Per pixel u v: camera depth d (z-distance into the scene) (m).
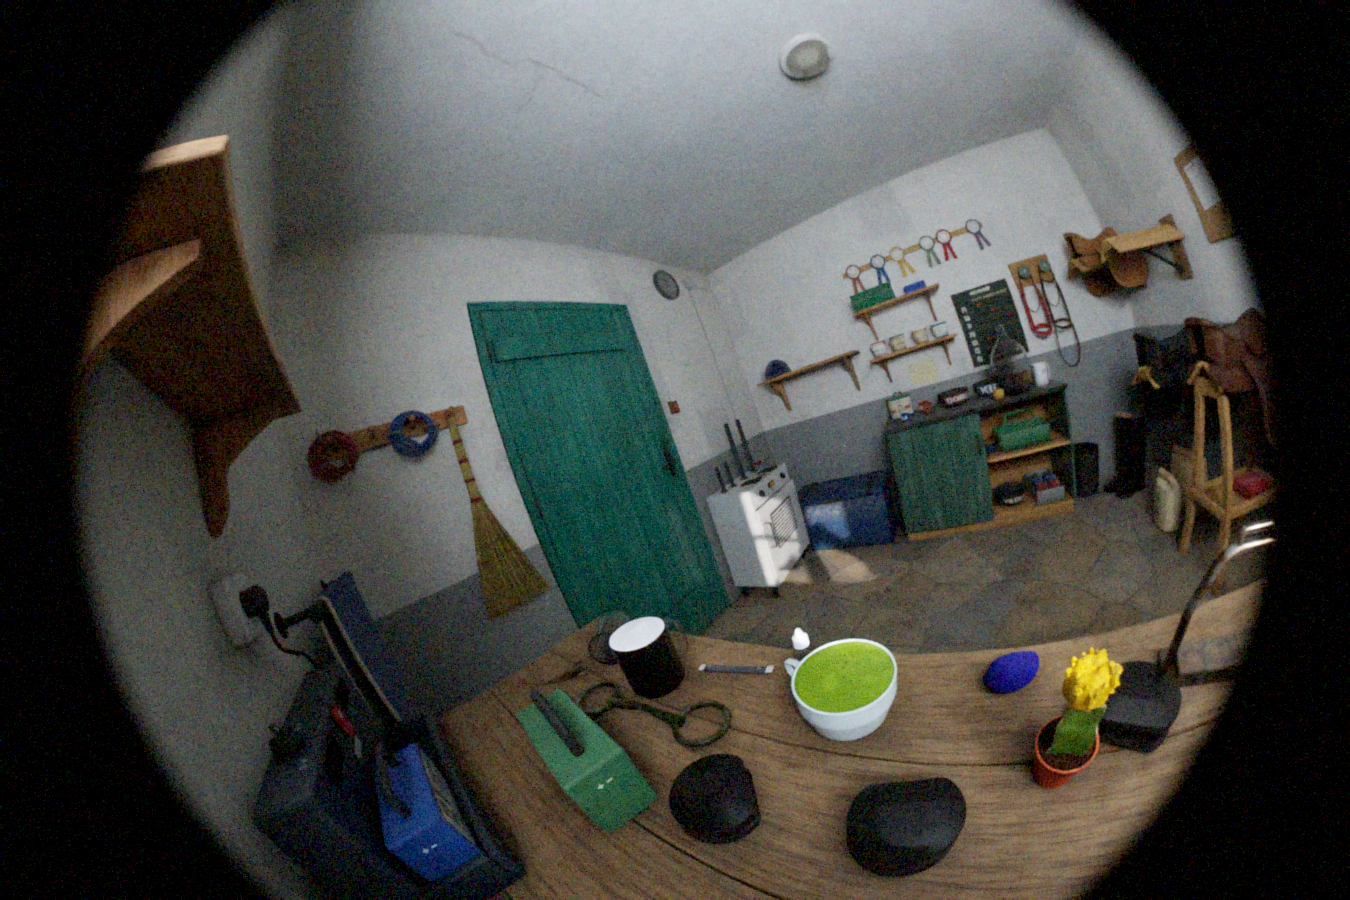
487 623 1.089
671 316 2.321
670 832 0.194
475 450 1.214
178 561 0.103
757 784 0.227
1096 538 0.909
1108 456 1.182
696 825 0.178
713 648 0.484
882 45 0.584
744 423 2.724
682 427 2.150
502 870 0.137
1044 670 0.174
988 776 0.124
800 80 0.837
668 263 2.408
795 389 2.673
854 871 0.108
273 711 0.163
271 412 0.276
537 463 1.402
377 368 0.962
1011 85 0.556
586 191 1.331
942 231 1.593
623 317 1.966
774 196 1.784
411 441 0.972
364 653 0.449
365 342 0.931
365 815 0.114
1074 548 0.980
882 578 1.727
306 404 0.750
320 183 0.550
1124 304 0.867
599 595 1.475
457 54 0.424
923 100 0.870
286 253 0.655
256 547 0.319
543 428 1.456
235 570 0.223
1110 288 0.895
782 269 2.435
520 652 1.146
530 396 1.436
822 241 2.169
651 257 2.233
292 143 0.342
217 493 0.198
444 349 1.174
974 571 1.346
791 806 0.191
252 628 0.185
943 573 1.479
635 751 0.312
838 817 0.162
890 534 2.035
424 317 1.118
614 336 1.859
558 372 1.567
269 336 0.196
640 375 1.971
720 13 0.507
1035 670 0.168
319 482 0.761
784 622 1.732
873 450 2.394
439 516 1.062
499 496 1.251
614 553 1.589
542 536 1.347
